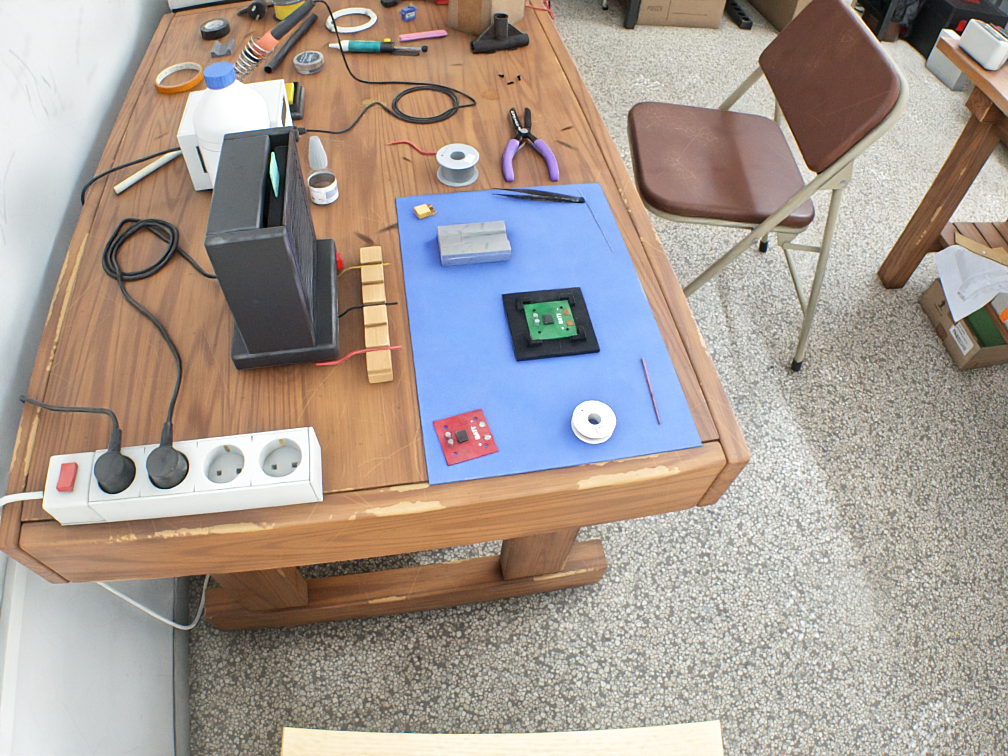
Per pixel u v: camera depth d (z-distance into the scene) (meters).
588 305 0.731
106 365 0.656
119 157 0.863
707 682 1.166
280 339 0.625
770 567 1.303
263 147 0.584
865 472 1.440
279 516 0.574
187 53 1.037
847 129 1.039
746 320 1.688
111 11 1.028
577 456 0.623
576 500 0.633
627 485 0.625
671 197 1.235
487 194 0.830
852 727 1.107
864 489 1.414
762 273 1.793
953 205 1.515
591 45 2.490
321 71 0.998
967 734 1.083
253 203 0.538
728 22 2.738
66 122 0.873
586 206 0.827
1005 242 1.640
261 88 0.797
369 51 1.028
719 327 1.669
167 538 0.559
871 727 1.105
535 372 0.676
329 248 0.725
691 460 0.628
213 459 0.573
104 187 0.826
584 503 0.643
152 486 0.539
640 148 1.321
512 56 1.044
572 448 0.627
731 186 1.269
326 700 1.119
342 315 0.701
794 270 1.523
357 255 0.761
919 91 2.567
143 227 0.779
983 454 1.479
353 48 1.024
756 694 1.151
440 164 0.836
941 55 2.613
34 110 0.772
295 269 0.557
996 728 1.085
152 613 0.919
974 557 1.315
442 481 0.601
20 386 0.721
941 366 1.639
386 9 1.135
